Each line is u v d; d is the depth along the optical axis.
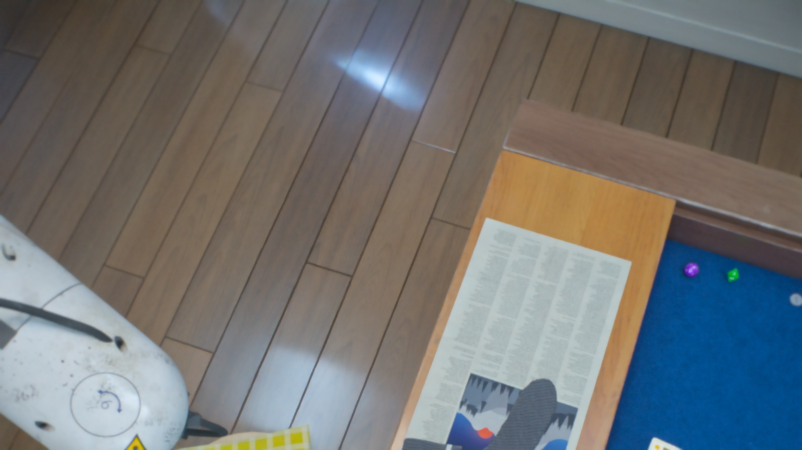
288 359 1.815
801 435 1.056
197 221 1.931
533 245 1.047
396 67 2.054
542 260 1.040
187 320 1.852
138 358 0.449
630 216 1.057
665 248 1.145
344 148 1.983
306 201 1.939
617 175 1.077
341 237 1.906
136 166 1.985
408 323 1.833
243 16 2.122
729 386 1.079
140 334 0.470
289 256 1.895
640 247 1.043
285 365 1.810
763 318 1.108
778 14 1.850
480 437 0.970
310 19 2.111
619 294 1.022
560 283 1.029
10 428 1.784
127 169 1.983
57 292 0.430
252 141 1.997
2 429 1.783
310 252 1.905
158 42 2.104
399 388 1.786
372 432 1.756
